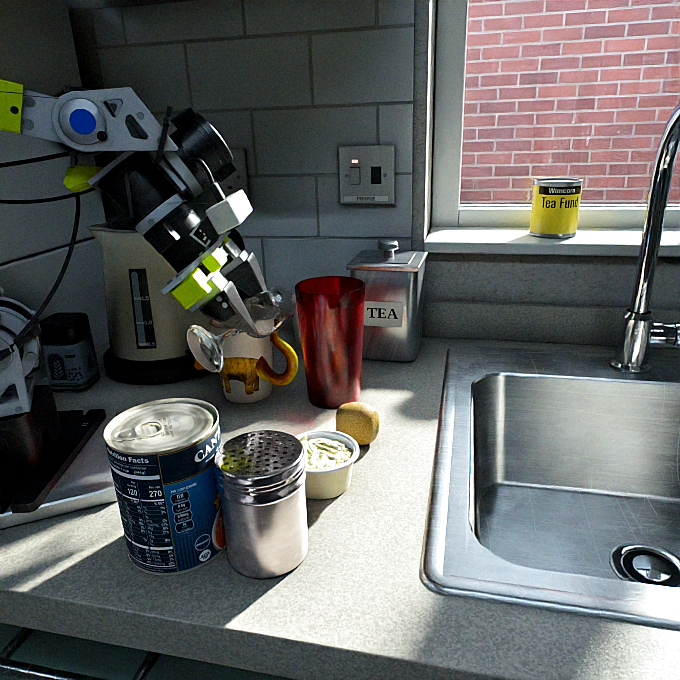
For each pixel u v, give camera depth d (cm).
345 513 50.3
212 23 83.2
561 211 84.2
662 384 73.0
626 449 76.5
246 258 61.7
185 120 53.3
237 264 60.9
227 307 53.8
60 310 86.2
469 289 89.5
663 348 84.4
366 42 79.5
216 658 40.4
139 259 73.8
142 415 46.0
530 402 77.6
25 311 54.2
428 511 49.8
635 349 75.0
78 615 42.1
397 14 77.4
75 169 50.8
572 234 86.0
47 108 47.0
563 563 66.7
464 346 86.6
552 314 86.2
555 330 86.9
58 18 82.7
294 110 85.0
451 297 90.6
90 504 52.0
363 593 41.6
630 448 76.3
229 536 43.0
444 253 88.3
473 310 88.7
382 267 77.3
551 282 86.3
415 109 81.9
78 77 87.5
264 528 41.4
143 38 86.2
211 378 79.1
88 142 48.0
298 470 41.7
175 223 53.7
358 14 78.5
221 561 45.2
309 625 39.1
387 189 85.1
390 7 77.3
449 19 88.1
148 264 74.1
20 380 51.9
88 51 89.6
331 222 89.9
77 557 46.1
